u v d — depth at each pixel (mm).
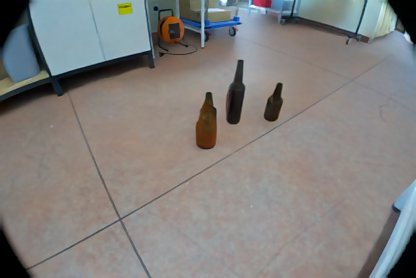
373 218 556
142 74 1279
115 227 534
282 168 709
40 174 656
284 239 520
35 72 942
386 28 2640
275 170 702
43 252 460
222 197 617
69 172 670
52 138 801
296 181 667
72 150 752
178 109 979
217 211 581
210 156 746
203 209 585
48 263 441
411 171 695
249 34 2117
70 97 1059
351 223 548
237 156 749
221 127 879
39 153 732
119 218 556
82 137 810
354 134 865
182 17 1979
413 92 1275
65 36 911
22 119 902
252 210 586
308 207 593
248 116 947
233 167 708
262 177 678
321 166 719
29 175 649
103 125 873
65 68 996
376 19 2041
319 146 800
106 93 1089
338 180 670
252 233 533
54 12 816
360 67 1543
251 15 3100
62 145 771
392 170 702
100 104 1003
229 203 602
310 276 446
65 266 443
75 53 988
